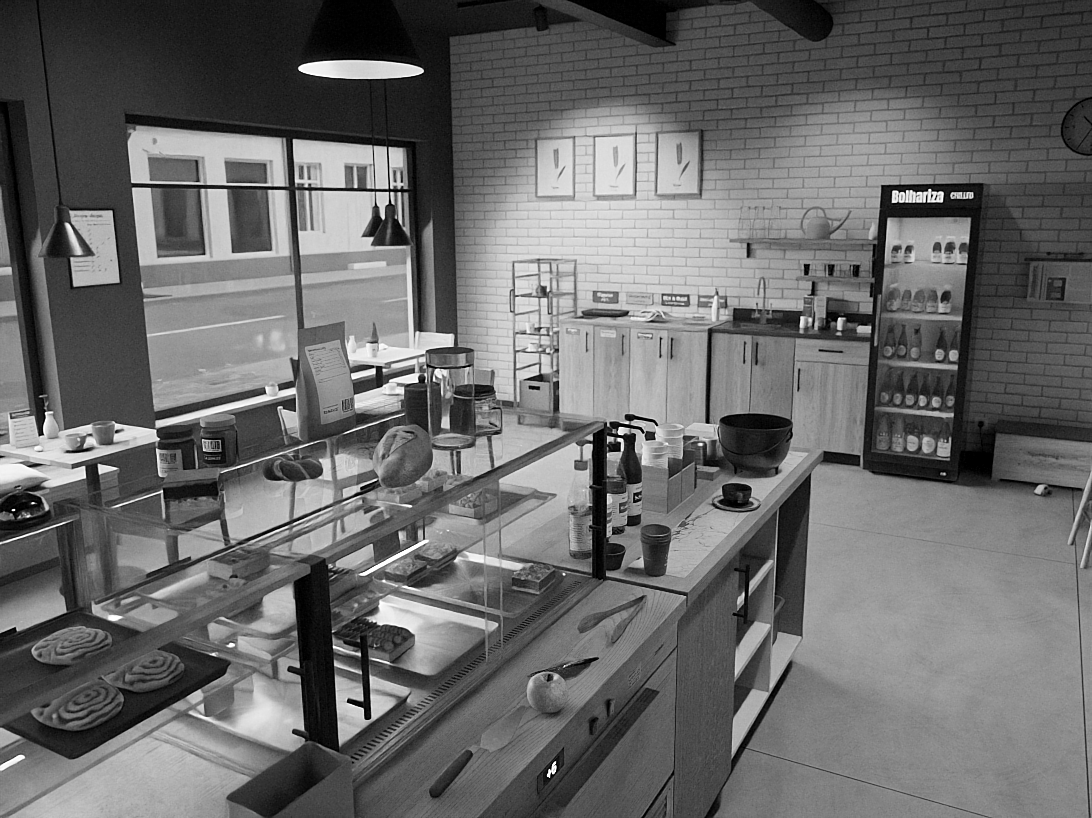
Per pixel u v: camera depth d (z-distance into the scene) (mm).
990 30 5943
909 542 4977
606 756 1757
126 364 5434
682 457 2940
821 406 6422
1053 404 6167
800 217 6756
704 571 2325
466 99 7970
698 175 7051
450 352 1836
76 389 5167
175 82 5547
